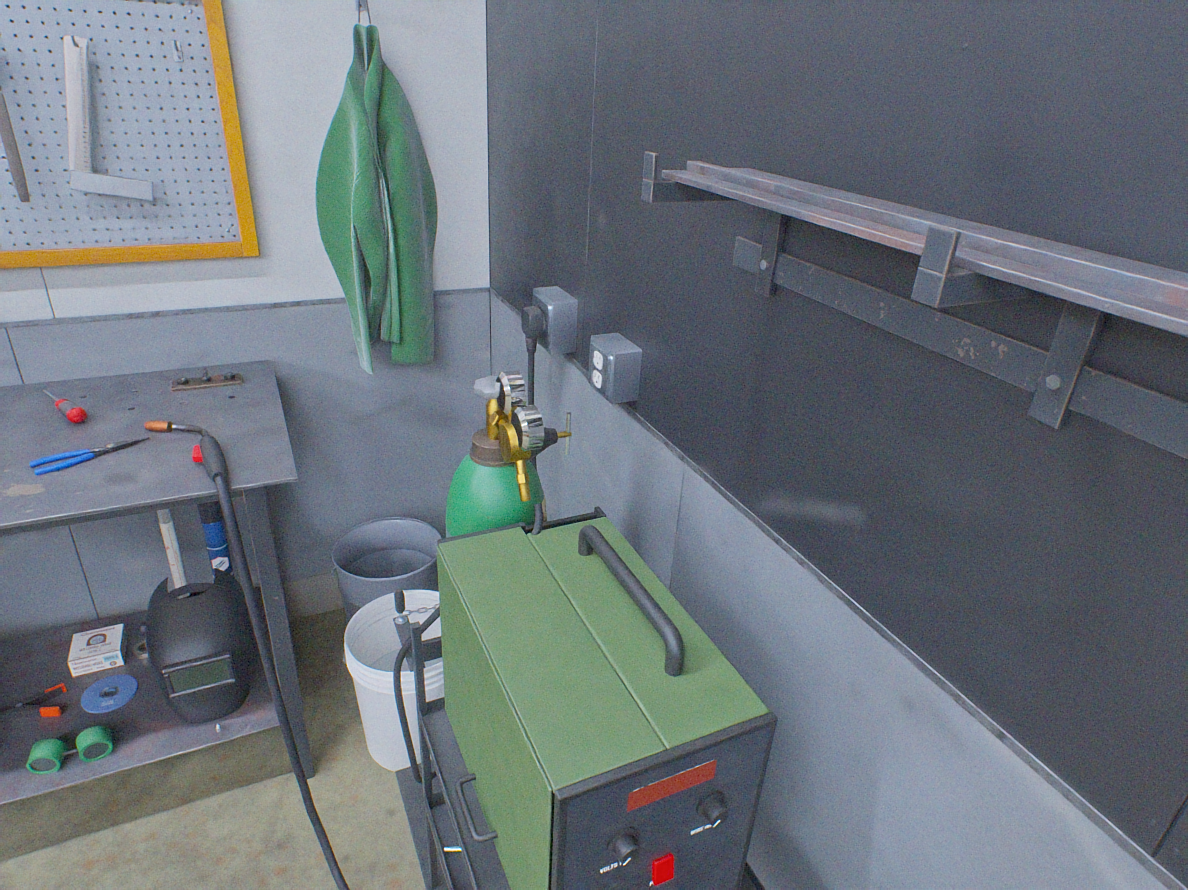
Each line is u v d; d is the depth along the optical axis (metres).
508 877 0.996
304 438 2.101
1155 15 0.554
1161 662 0.620
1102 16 0.587
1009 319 0.697
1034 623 0.721
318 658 2.198
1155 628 0.620
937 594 0.825
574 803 0.753
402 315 1.947
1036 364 0.672
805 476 0.999
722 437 1.167
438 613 1.226
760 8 0.941
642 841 0.837
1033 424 0.691
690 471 1.272
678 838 0.867
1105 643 0.661
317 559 2.284
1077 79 0.611
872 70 0.797
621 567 0.992
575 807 0.756
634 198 1.305
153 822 1.715
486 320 2.181
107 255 1.685
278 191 1.807
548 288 1.663
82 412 1.559
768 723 0.843
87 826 1.698
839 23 0.828
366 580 1.970
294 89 1.730
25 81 1.508
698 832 0.880
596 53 1.351
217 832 1.701
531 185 1.734
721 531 1.211
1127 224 0.593
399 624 1.334
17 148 1.513
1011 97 0.663
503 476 1.219
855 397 0.893
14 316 1.690
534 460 1.783
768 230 0.973
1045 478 0.689
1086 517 0.659
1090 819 0.698
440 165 1.940
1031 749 0.746
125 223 1.684
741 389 1.101
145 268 1.758
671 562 1.385
